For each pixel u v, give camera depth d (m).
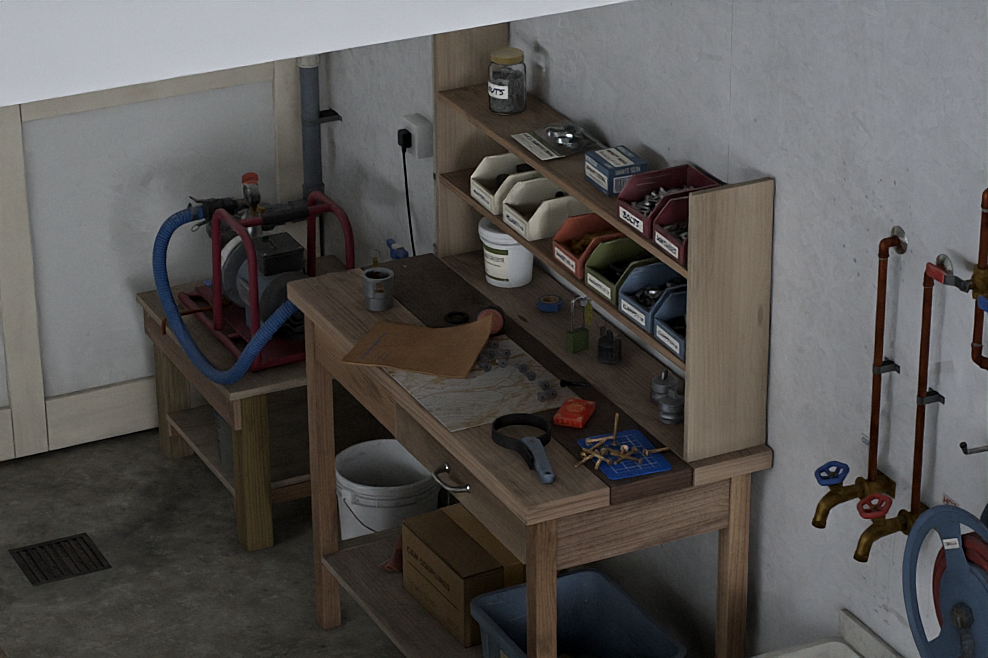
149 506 7.255
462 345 6.019
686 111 5.676
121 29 2.606
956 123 4.825
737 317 5.489
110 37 2.604
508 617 6.084
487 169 6.268
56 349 7.425
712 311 5.456
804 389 5.469
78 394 7.480
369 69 7.123
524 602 6.090
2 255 7.230
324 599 6.666
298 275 6.911
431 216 6.950
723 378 5.530
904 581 4.823
